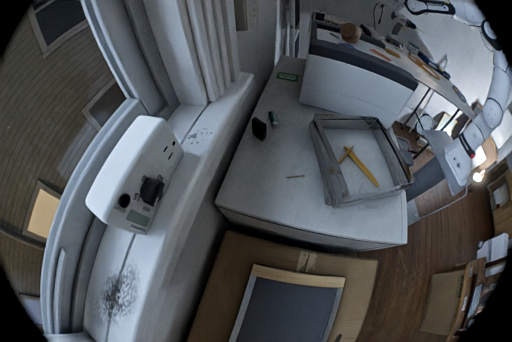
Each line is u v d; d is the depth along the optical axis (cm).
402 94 29.0
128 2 8.8
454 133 95.7
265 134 36.7
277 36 59.8
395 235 24.9
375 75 29.1
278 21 54.2
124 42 12.1
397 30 55.2
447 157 40.4
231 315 30.5
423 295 46.4
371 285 31.3
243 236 42.2
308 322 27.3
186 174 18.4
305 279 33.4
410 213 80.1
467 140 28.9
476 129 23.0
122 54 12.6
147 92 18.9
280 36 66.0
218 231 47.5
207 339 25.9
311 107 44.5
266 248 40.3
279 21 55.8
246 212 30.1
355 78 32.2
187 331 33.2
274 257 38.9
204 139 21.0
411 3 24.5
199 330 27.4
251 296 32.3
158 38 15.1
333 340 23.7
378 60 27.8
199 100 23.6
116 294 10.4
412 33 59.6
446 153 41.5
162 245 14.2
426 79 45.2
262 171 34.4
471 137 26.3
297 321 28.6
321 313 29.3
